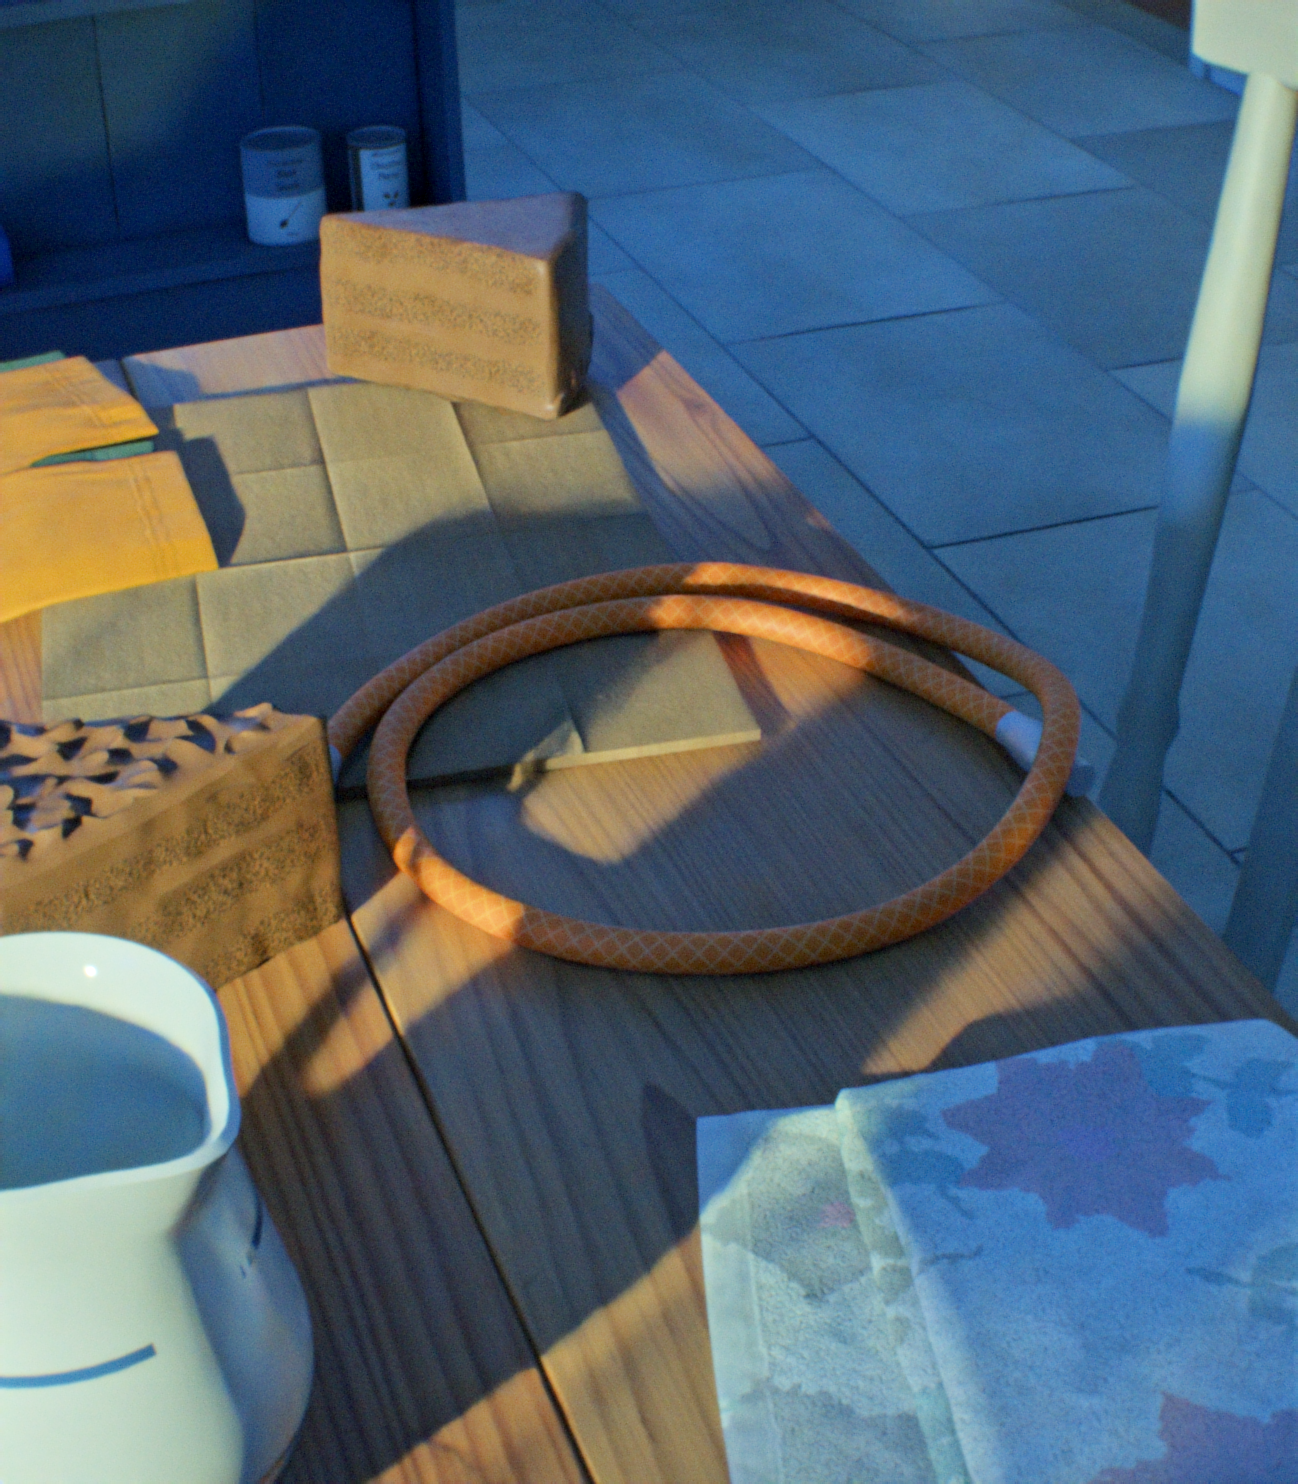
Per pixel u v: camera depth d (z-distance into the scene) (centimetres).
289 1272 44.7
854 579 80.0
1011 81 392.9
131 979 44.0
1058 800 65.3
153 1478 41.3
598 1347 50.7
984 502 256.8
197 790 58.4
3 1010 44.5
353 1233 53.9
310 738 60.7
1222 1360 47.5
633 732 71.3
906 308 305.4
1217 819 203.4
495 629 75.5
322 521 84.1
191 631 77.6
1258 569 241.9
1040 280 313.0
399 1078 58.6
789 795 68.9
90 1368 40.2
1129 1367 47.4
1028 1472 45.3
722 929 63.4
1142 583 240.0
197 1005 42.6
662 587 77.7
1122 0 439.5
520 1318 51.7
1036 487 259.6
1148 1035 55.4
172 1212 39.6
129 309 283.8
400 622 77.6
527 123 379.4
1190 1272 49.7
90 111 281.9
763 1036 59.5
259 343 99.8
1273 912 93.1
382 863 66.6
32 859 55.6
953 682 71.7
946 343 295.1
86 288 279.3
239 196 293.4
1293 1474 44.8
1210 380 91.0
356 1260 53.2
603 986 61.5
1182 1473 44.9
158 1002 43.8
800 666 75.1
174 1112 45.3
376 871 66.3
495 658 74.0
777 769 70.1
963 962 61.8
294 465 88.2
